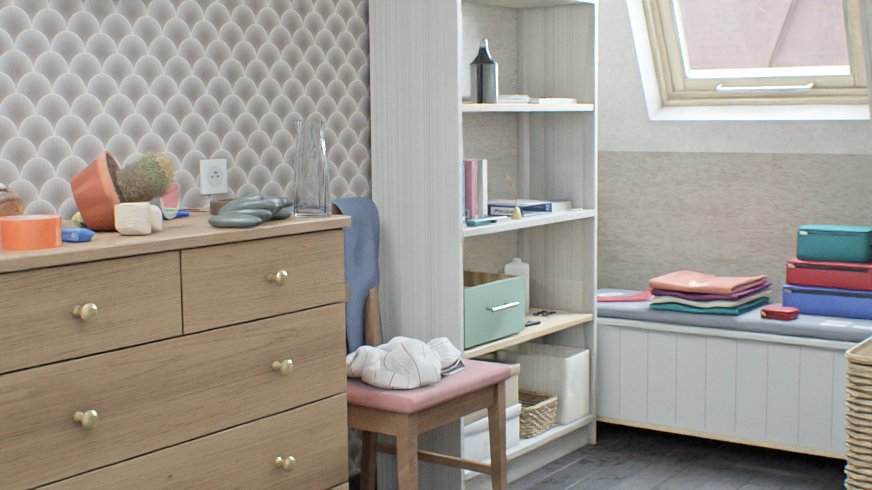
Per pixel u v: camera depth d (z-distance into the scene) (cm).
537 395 376.4
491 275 353.8
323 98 315.8
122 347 206.7
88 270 197.5
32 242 193.1
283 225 234.6
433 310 323.6
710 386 369.8
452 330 320.5
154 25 266.8
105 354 201.3
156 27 267.3
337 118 321.0
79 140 251.6
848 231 358.6
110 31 256.8
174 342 214.1
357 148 328.7
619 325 383.4
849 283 356.3
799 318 357.7
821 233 362.7
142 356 208.1
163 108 270.3
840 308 358.1
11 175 238.3
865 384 240.1
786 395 355.6
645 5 406.4
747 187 403.1
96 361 199.8
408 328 329.3
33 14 240.5
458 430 322.4
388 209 329.5
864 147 378.0
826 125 381.1
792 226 395.2
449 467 325.4
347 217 250.8
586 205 380.9
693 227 416.0
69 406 195.7
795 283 366.8
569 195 384.2
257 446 233.4
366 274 314.0
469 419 329.5
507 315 342.1
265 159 298.8
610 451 379.4
